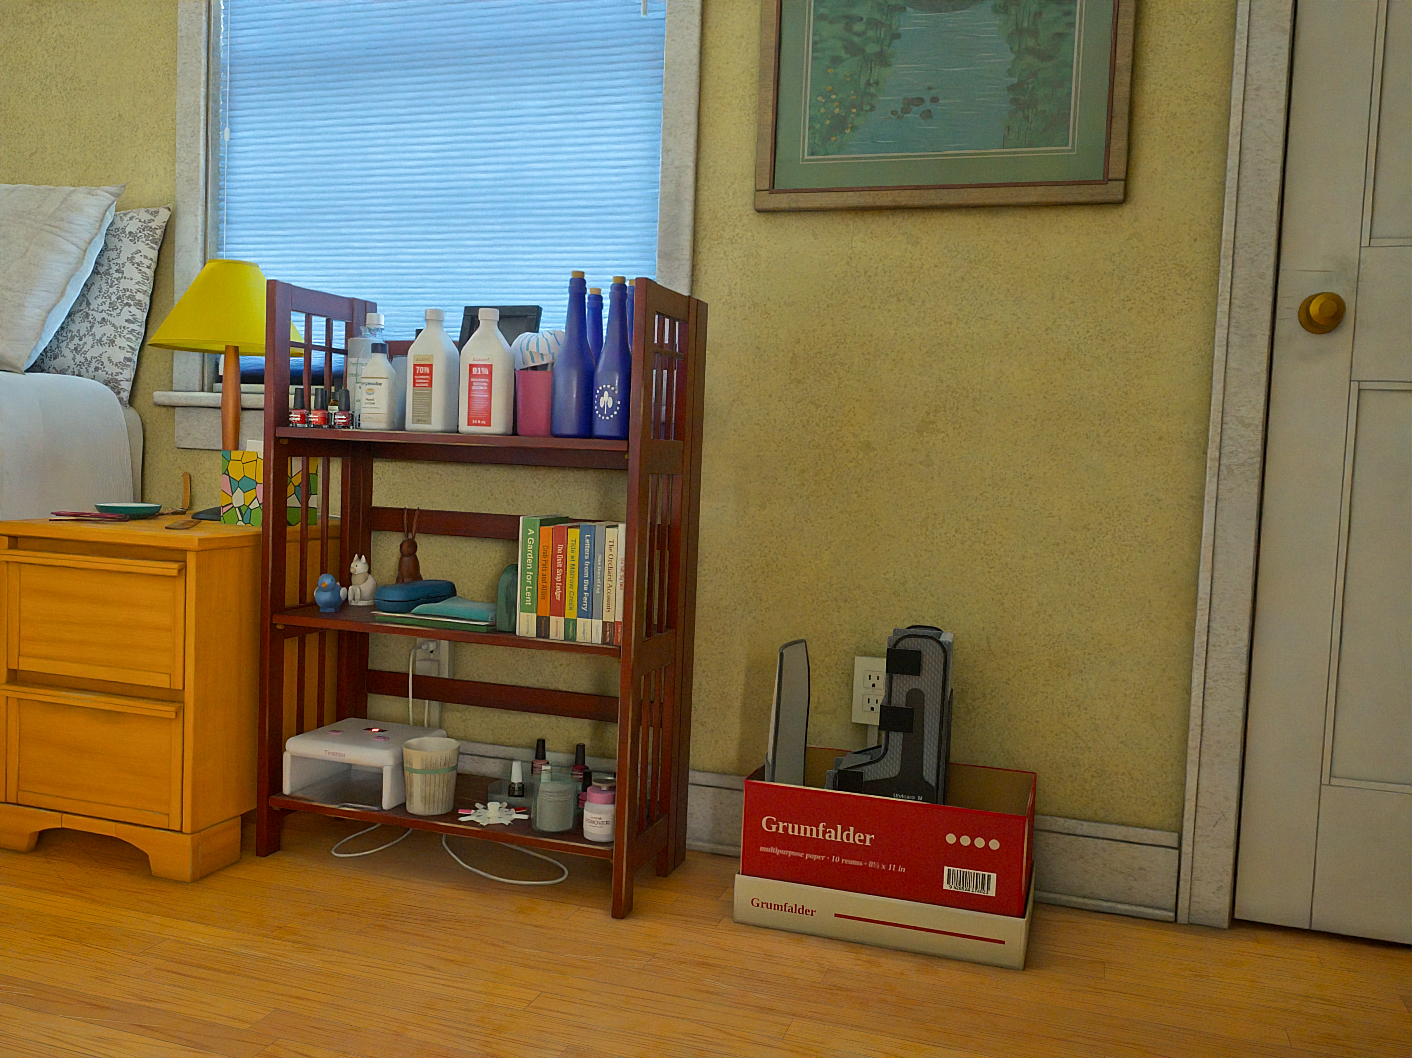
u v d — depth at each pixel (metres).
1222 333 1.812
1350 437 1.788
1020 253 1.923
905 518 1.999
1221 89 1.820
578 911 1.819
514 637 1.833
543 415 1.889
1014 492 1.942
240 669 1.959
